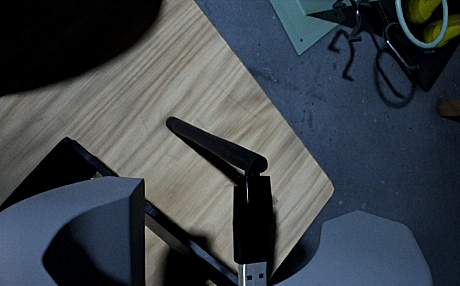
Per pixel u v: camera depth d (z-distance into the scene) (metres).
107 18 0.273
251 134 0.325
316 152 1.412
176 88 0.297
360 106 1.495
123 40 0.279
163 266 0.297
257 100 0.327
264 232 0.230
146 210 0.235
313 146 1.406
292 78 1.359
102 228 0.125
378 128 1.539
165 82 0.293
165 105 0.294
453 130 1.749
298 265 1.397
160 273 0.296
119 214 0.131
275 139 0.335
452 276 1.798
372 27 1.512
